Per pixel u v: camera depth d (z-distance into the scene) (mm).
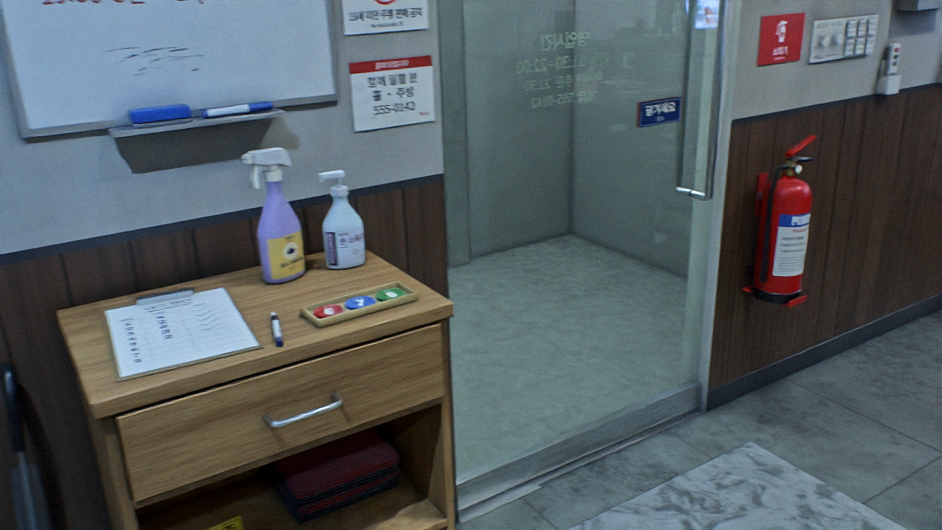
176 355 1270
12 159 1383
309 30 1588
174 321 1395
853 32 2529
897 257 3108
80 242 1481
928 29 2775
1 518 1547
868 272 3023
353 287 1533
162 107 1456
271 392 1298
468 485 2234
